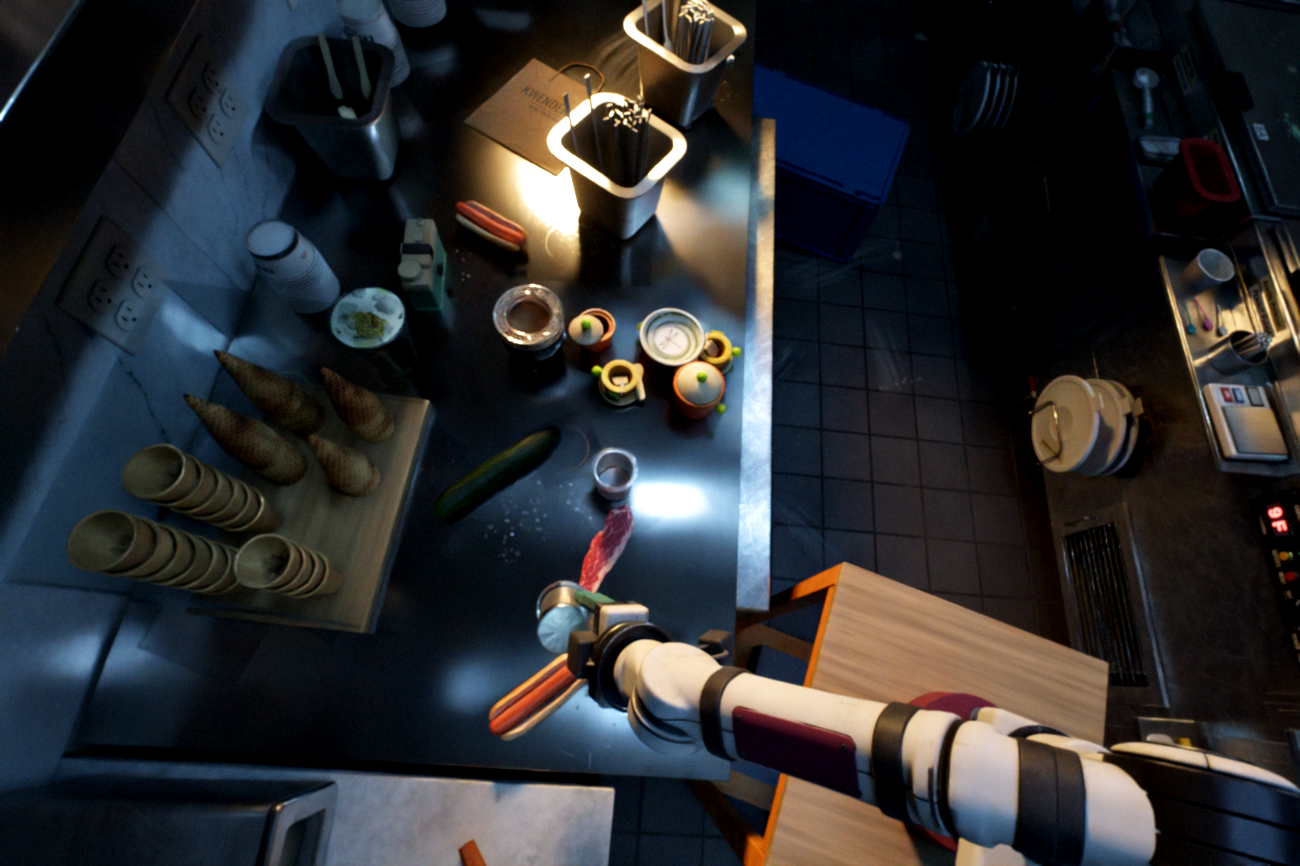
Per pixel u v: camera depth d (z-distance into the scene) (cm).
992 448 201.0
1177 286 132.7
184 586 63.7
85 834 56.0
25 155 30.3
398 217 101.1
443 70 114.1
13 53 30.4
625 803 152.6
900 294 219.9
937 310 219.1
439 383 91.2
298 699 74.2
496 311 85.0
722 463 91.4
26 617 63.7
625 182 98.1
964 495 193.6
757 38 261.7
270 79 93.6
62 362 64.7
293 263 84.3
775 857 70.8
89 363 67.9
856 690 78.6
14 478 61.0
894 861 72.0
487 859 70.4
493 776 77.8
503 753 74.5
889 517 188.1
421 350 92.8
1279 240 126.3
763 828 153.9
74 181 33.0
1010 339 217.9
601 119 97.6
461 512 84.6
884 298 218.5
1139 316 156.6
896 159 200.4
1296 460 116.1
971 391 208.1
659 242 105.0
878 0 280.1
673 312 93.4
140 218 72.6
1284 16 153.1
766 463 98.3
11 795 57.9
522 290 86.7
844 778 32.6
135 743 70.8
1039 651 83.0
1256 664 119.5
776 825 72.2
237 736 72.2
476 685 76.9
